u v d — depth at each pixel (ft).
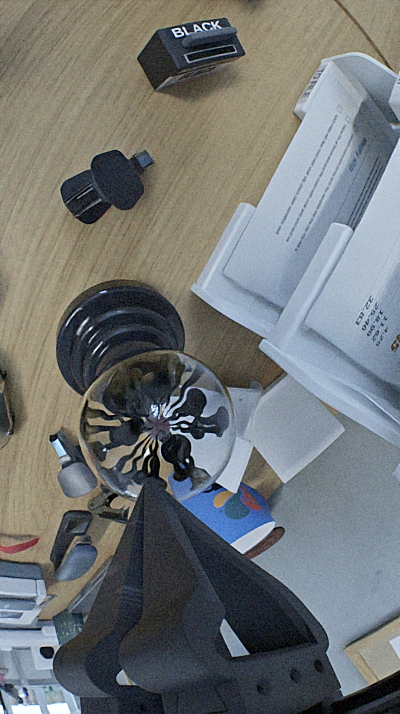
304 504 1.478
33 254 0.552
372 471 1.224
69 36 0.322
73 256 0.590
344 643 0.902
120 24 0.338
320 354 0.519
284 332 0.468
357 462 1.308
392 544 0.992
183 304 0.756
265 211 0.650
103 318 0.580
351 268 0.430
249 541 0.995
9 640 1.319
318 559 1.273
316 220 0.717
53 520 0.995
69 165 0.488
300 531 1.432
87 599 1.430
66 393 0.749
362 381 0.650
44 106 0.399
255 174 0.643
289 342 0.467
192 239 0.676
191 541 0.270
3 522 0.902
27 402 0.714
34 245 0.543
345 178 0.679
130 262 0.648
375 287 0.483
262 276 0.741
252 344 0.921
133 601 0.202
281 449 0.951
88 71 0.388
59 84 0.383
